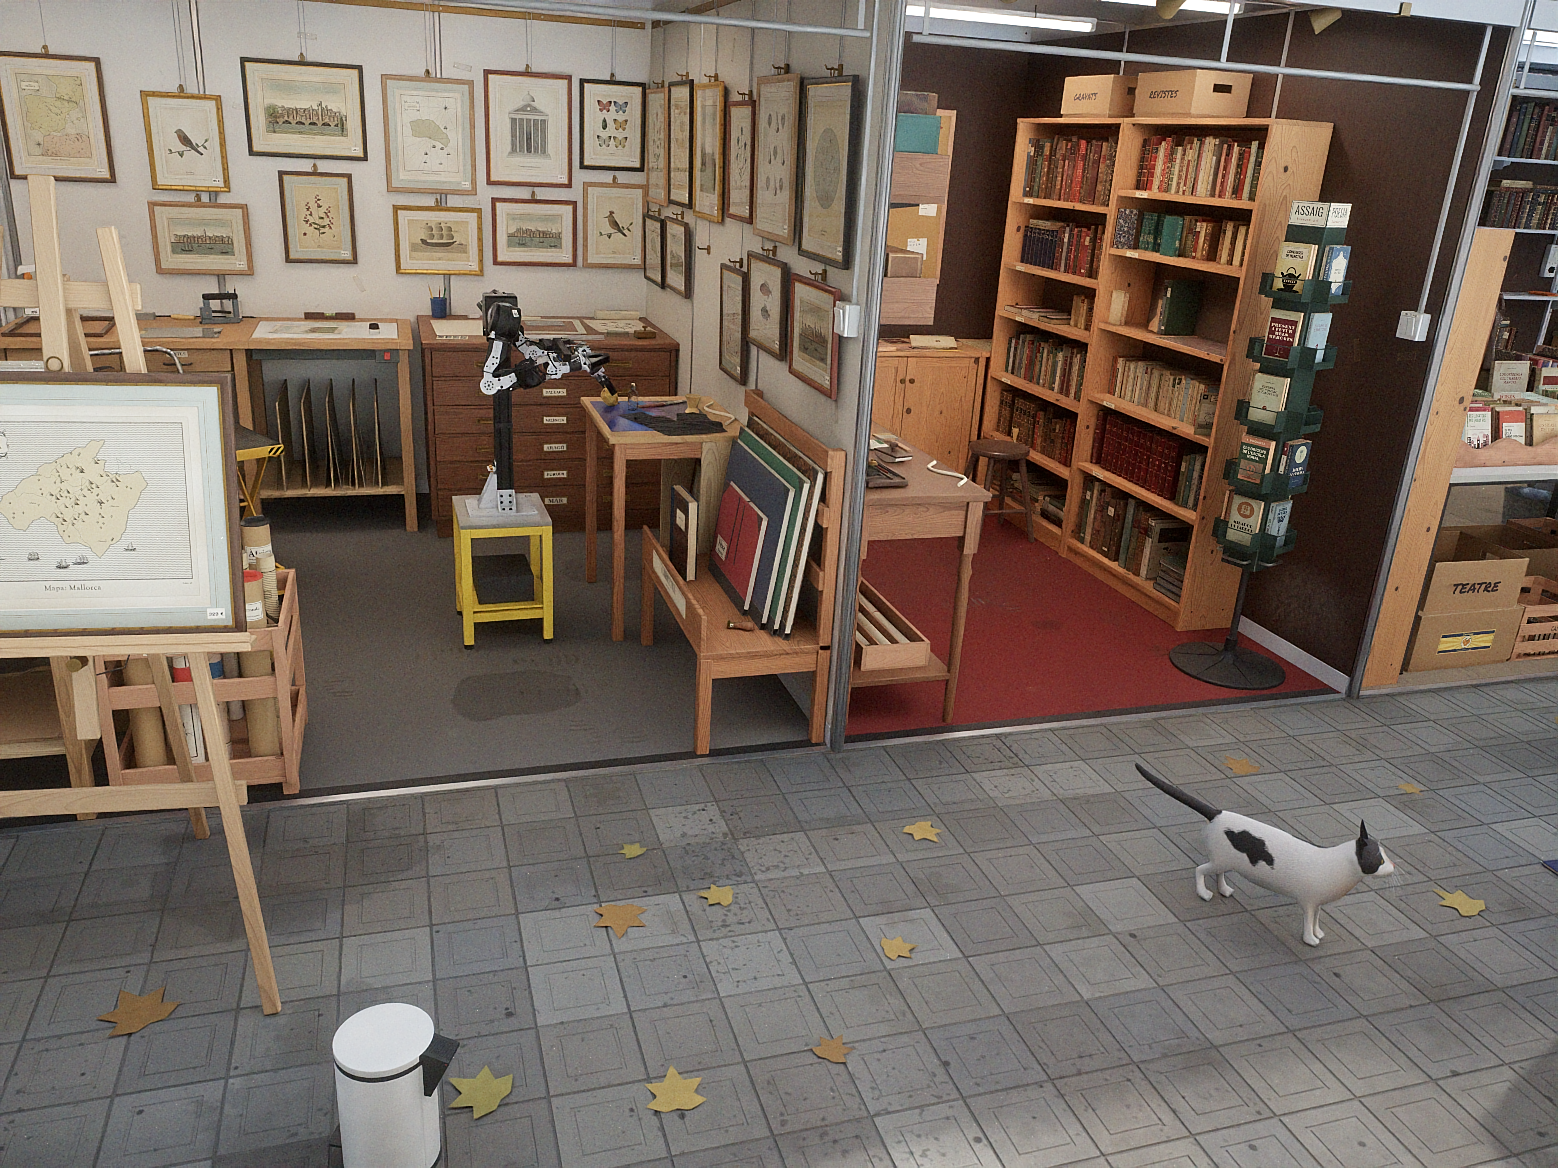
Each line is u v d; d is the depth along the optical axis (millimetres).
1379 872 2749
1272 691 4301
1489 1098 2448
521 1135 2223
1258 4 4536
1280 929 2955
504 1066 2384
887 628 4019
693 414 4511
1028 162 5830
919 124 3197
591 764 3535
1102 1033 2569
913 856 3172
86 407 2178
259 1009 2497
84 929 2710
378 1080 1996
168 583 2260
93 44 4962
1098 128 5598
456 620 4505
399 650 4222
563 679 4073
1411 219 3914
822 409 3608
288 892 2877
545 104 5531
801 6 3594
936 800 3452
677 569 4146
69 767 3056
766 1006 2591
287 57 5185
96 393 2175
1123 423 5192
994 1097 2378
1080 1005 2650
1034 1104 2366
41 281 2132
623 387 5361
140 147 5140
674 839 3186
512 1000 2568
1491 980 2812
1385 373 4052
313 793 3299
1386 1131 2349
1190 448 4862
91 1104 2236
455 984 2603
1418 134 3870
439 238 5600
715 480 4293
